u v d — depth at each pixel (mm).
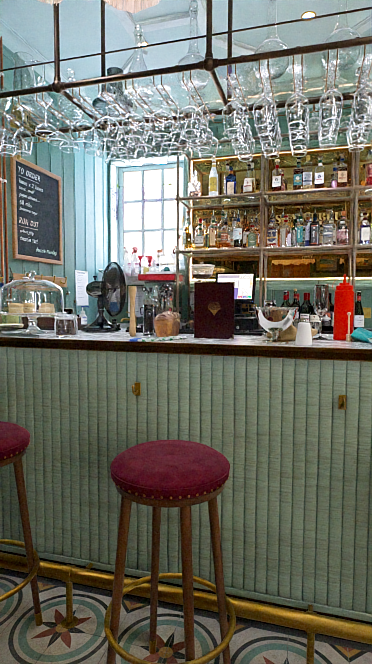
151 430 1665
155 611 1454
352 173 3503
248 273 3681
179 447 1310
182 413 1626
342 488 1486
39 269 3163
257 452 1559
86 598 1754
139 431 1680
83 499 1769
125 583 1529
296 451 1518
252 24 2636
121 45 2859
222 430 1592
